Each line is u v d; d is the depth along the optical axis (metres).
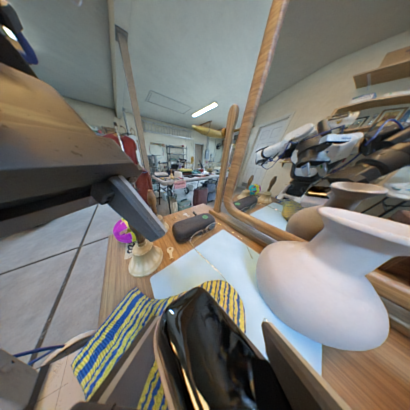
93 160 0.051
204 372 0.050
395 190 0.126
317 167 0.173
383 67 0.121
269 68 0.203
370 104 0.130
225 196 0.336
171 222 0.383
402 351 0.133
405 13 0.108
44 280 0.859
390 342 0.139
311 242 0.128
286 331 0.143
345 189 0.154
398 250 0.075
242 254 0.258
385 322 0.091
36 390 0.185
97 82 2.238
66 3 1.081
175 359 0.053
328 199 0.169
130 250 0.263
